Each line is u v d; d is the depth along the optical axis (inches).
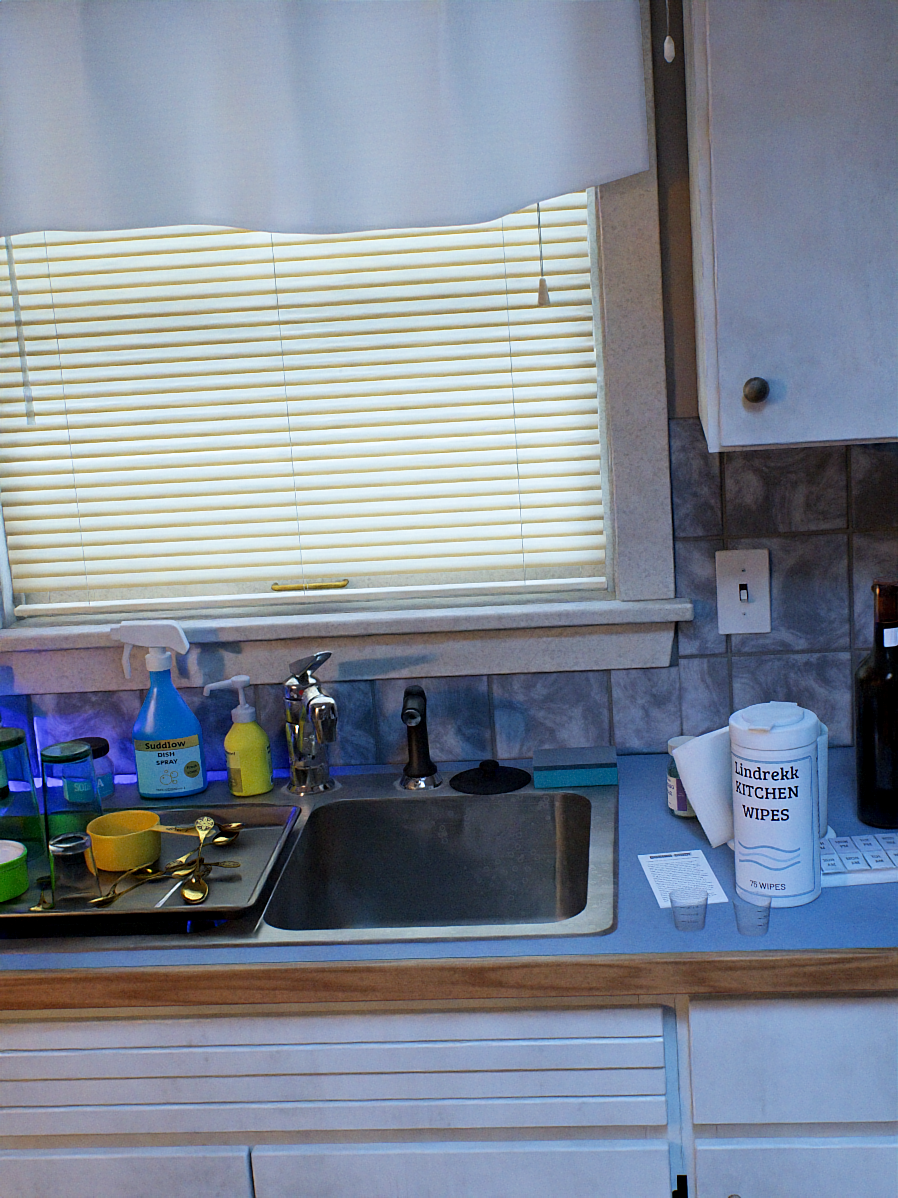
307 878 89.15
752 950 72.53
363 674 96.94
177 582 98.00
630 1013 74.11
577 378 93.34
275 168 87.11
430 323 93.39
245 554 97.37
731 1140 75.39
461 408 94.38
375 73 87.24
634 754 96.95
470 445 94.70
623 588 94.44
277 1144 77.80
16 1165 78.33
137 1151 77.96
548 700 96.60
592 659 95.55
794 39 75.74
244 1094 76.66
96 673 98.36
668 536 93.56
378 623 94.95
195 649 97.49
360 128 87.92
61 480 97.28
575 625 94.07
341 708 97.80
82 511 97.55
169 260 93.91
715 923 75.21
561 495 94.95
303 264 93.34
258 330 94.37
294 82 86.13
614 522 94.34
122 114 87.93
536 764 92.41
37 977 75.01
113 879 84.24
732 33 75.91
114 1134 77.57
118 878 84.31
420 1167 76.52
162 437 96.15
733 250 78.01
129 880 83.97
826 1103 74.07
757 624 94.28
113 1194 78.23
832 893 77.36
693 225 86.77
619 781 93.08
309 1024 75.60
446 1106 75.73
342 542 96.60
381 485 95.65
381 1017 75.22
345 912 93.72
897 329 78.16
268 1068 76.09
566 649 95.55
